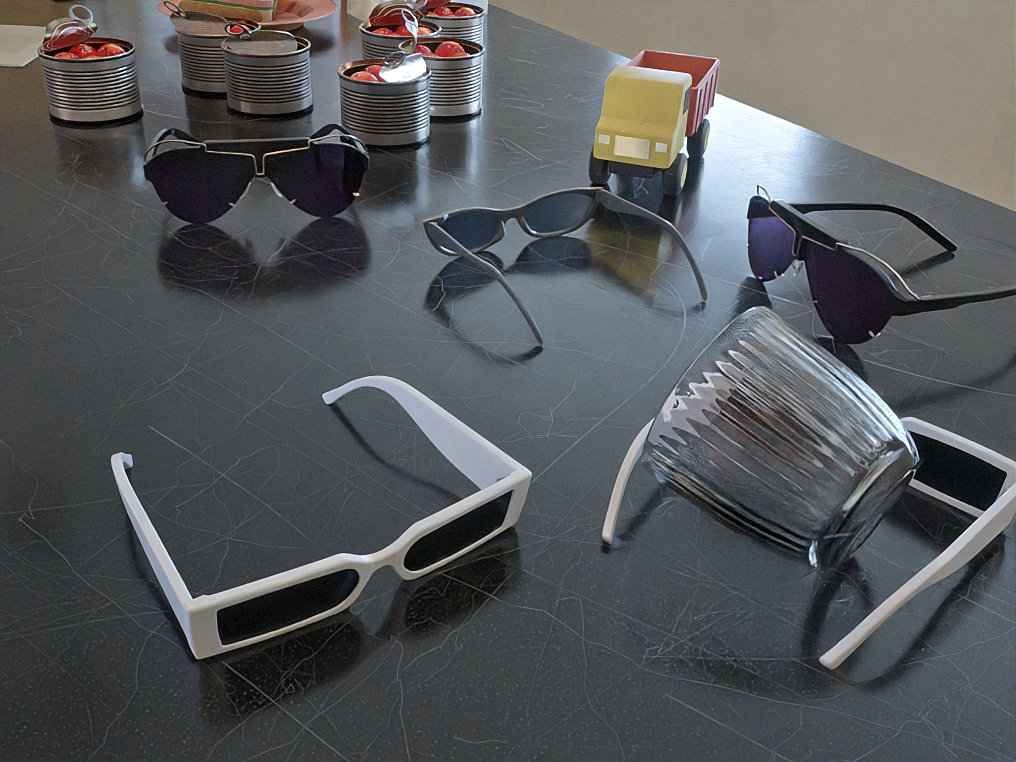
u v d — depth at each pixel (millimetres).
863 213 768
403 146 847
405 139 846
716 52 3690
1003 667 379
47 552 410
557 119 937
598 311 611
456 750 337
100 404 503
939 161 3005
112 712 344
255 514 436
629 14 4056
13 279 614
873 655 381
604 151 759
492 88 1015
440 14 1078
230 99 910
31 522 425
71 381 519
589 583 408
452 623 386
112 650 367
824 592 410
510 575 410
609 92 754
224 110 916
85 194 733
